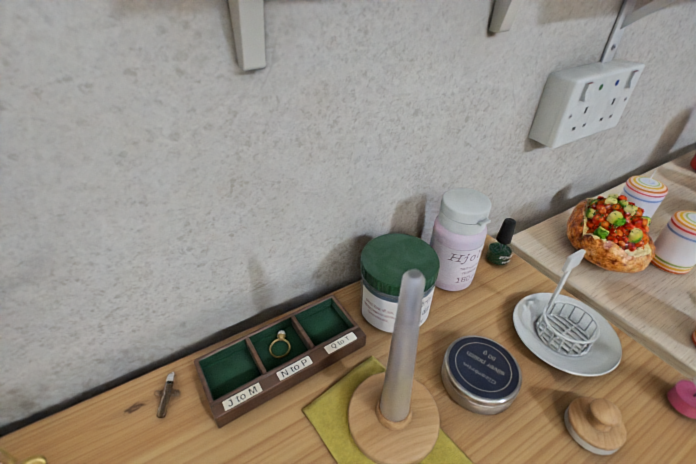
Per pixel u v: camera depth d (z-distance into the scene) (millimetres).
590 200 535
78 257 282
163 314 353
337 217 402
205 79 261
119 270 305
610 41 476
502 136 476
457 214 371
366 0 289
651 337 424
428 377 351
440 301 423
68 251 276
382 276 350
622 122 628
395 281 345
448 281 422
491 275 456
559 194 655
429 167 435
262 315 426
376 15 300
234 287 380
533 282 447
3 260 257
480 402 312
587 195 721
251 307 409
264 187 334
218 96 271
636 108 627
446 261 406
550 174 597
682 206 625
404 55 334
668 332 429
